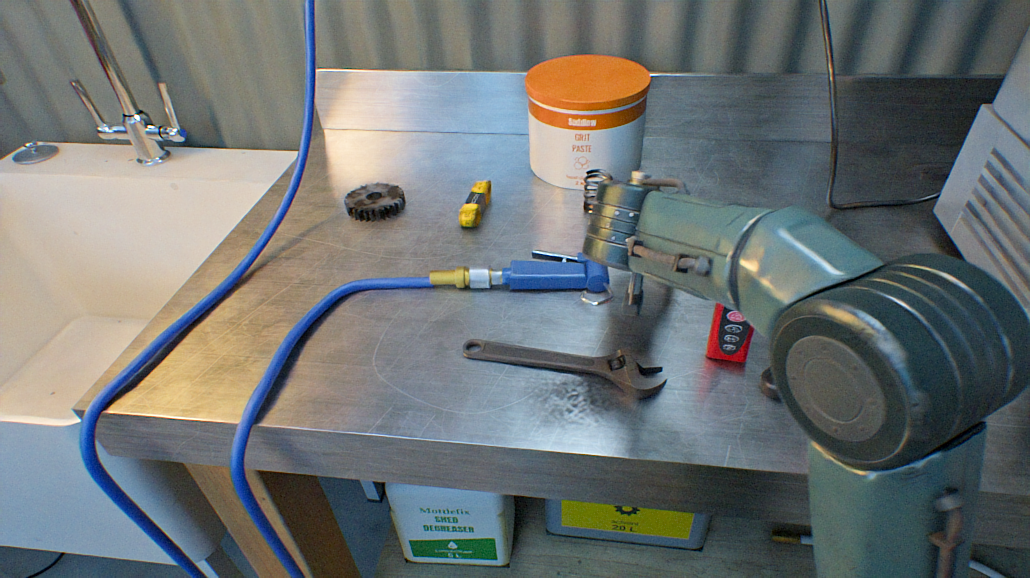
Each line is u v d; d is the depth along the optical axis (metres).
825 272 0.314
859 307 0.281
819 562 0.360
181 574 1.392
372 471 0.588
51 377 1.108
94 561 1.424
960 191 0.706
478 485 0.579
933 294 0.285
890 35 0.855
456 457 0.554
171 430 0.587
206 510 0.838
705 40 0.898
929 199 0.790
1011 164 0.620
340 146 0.990
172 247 1.094
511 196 0.854
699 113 0.940
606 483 0.549
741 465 0.512
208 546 0.856
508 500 1.052
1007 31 0.837
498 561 1.098
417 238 0.783
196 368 0.620
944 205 0.738
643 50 0.919
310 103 0.764
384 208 0.814
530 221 0.804
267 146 1.098
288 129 1.086
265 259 0.759
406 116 1.008
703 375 0.589
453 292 0.698
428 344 0.634
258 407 0.567
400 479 0.590
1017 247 0.634
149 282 1.152
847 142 0.940
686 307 0.664
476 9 0.905
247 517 0.788
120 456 0.631
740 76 0.897
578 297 0.683
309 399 0.583
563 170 0.847
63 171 1.041
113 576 1.395
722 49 0.892
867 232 0.759
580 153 0.823
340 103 1.009
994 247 0.638
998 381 0.280
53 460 0.679
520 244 0.765
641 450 0.526
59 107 1.104
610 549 1.138
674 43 0.894
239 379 0.606
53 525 0.812
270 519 0.783
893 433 0.278
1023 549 1.115
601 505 1.068
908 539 0.314
